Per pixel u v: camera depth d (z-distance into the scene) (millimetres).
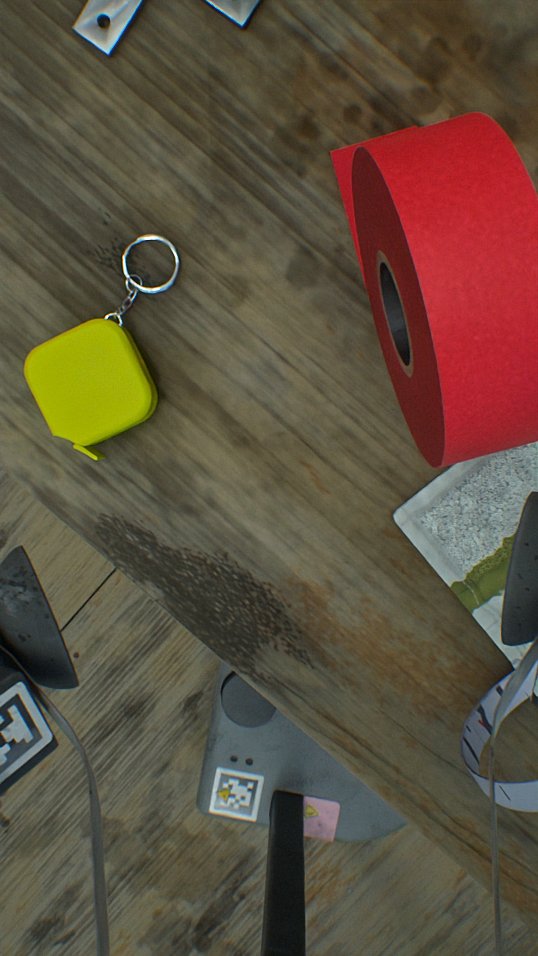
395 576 332
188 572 335
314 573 333
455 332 210
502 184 209
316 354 324
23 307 327
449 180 212
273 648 337
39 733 167
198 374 327
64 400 312
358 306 322
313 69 313
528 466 322
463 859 343
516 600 172
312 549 332
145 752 1097
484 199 208
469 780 339
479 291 208
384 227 238
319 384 325
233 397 327
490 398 222
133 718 1093
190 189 320
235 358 326
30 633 176
